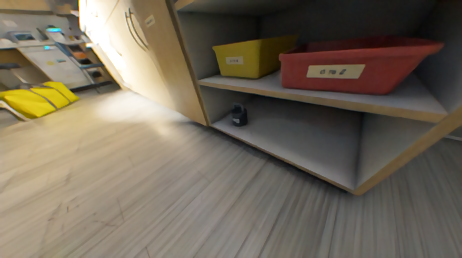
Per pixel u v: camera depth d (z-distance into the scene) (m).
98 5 0.798
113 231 0.427
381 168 0.273
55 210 0.516
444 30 0.279
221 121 0.743
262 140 0.561
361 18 0.488
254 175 0.539
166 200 0.495
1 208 0.555
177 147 0.759
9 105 1.427
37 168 0.754
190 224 0.417
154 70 0.790
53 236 0.437
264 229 0.382
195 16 0.460
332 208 0.406
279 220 0.397
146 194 0.526
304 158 0.453
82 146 0.897
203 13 0.477
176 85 0.697
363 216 0.380
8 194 0.616
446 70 0.220
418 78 0.292
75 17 2.698
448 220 0.350
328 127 0.580
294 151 0.486
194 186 0.530
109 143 0.887
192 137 0.826
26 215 0.513
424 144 0.209
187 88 0.628
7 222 0.499
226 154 0.662
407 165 0.494
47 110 1.656
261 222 0.398
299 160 0.448
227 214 0.428
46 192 0.598
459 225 0.339
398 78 0.215
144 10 0.495
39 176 0.695
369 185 0.310
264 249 0.346
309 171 0.418
